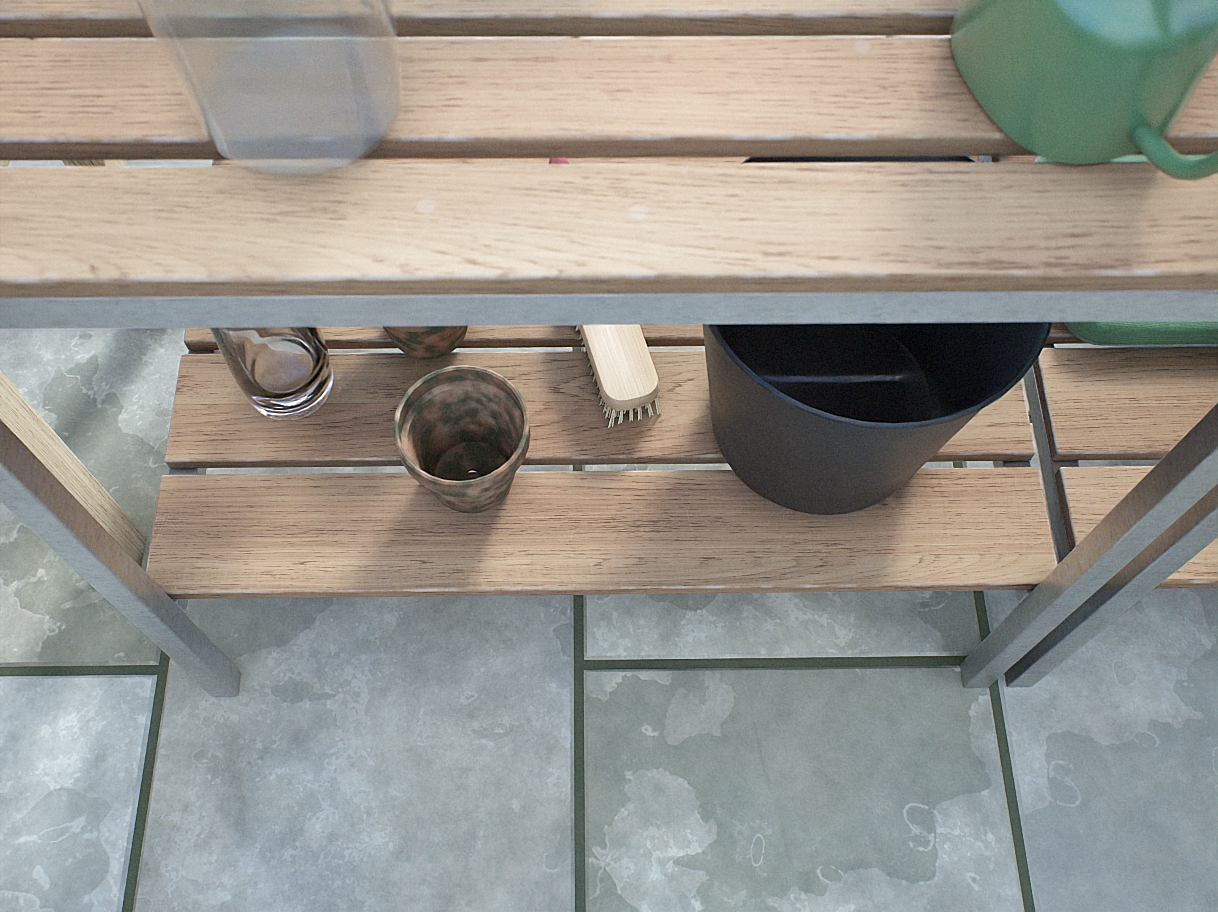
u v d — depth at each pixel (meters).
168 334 1.508
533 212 0.607
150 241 0.597
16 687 1.307
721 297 0.616
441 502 1.141
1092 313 0.635
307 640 1.334
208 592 1.099
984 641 1.245
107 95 0.638
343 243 0.597
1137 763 1.285
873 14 0.671
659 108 0.638
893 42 0.660
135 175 0.614
